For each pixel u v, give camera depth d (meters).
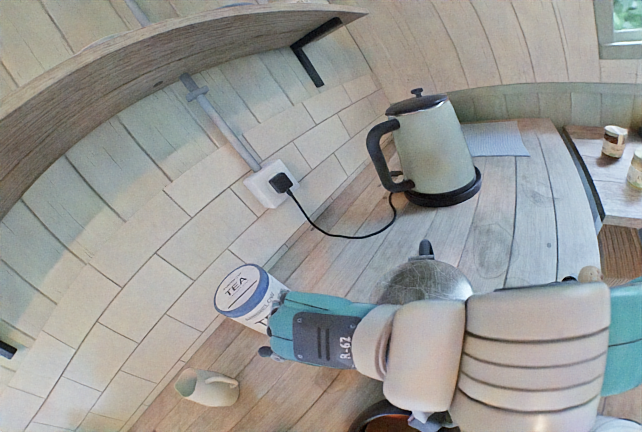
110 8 0.128
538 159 0.357
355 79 0.624
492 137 0.508
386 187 0.400
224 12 0.162
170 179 0.338
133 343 0.273
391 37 0.541
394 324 0.075
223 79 0.359
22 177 0.111
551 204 0.270
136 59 0.143
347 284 0.362
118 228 0.274
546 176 0.315
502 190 0.354
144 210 0.297
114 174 0.258
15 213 0.124
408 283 0.190
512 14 0.261
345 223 0.505
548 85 0.369
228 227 0.415
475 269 0.272
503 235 0.286
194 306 0.371
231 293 0.307
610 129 0.218
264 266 0.483
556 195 0.274
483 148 0.486
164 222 0.325
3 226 0.107
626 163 0.213
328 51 0.540
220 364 0.319
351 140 0.642
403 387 0.059
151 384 0.281
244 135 0.410
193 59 0.245
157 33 0.123
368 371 0.078
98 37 0.146
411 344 0.066
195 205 0.363
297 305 0.119
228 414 0.224
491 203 0.346
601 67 0.200
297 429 0.184
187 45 0.189
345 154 0.630
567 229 0.224
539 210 0.277
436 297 0.165
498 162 0.419
